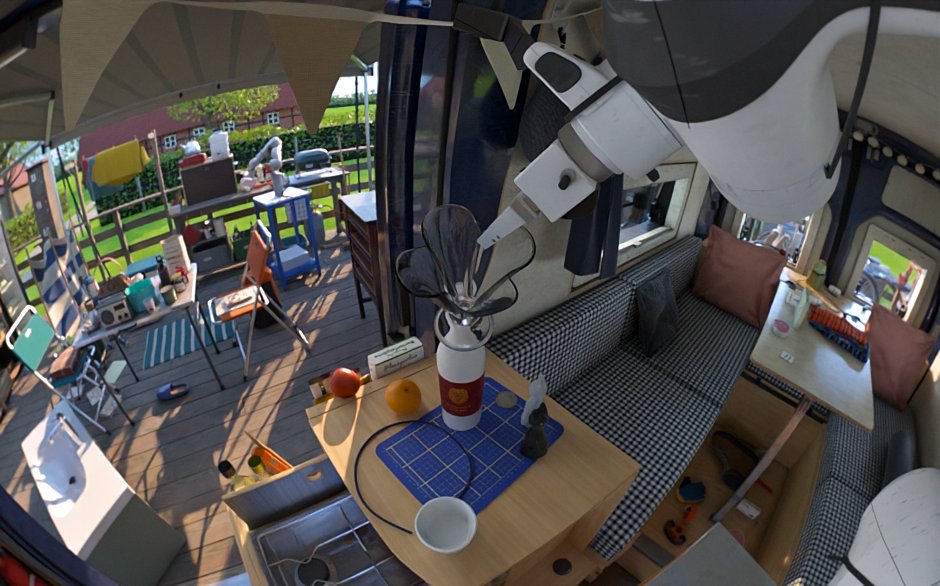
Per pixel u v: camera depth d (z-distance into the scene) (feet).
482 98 1.886
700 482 3.884
